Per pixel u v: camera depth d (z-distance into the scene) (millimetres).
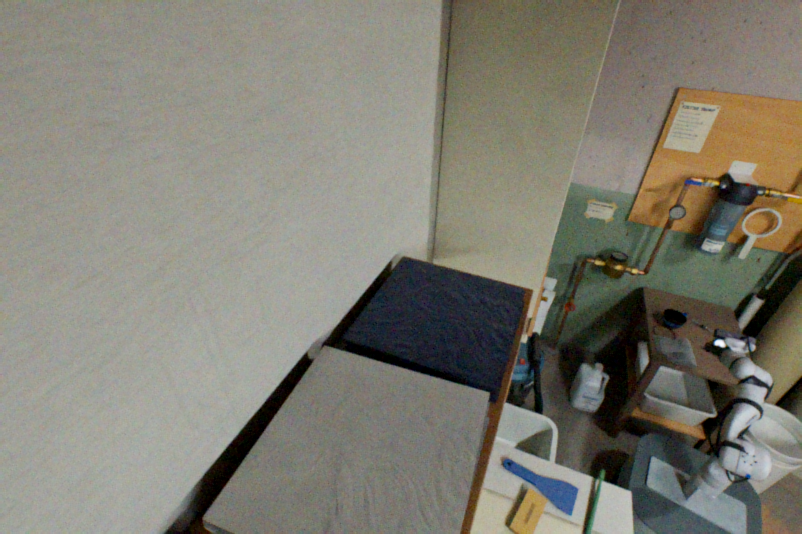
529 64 680
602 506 938
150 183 256
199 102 274
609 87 1712
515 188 812
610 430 2031
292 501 351
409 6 535
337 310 564
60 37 193
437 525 339
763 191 1592
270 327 421
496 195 836
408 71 585
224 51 283
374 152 548
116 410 273
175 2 241
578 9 613
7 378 207
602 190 1957
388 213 652
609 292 2242
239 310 368
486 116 756
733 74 1527
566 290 2344
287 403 435
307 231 442
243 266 359
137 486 306
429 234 915
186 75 260
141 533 322
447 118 788
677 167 1759
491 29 674
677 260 1996
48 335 221
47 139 199
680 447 1684
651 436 1724
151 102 243
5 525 220
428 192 827
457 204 884
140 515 316
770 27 1415
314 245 464
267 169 356
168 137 259
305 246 446
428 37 623
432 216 901
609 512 927
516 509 926
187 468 354
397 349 529
